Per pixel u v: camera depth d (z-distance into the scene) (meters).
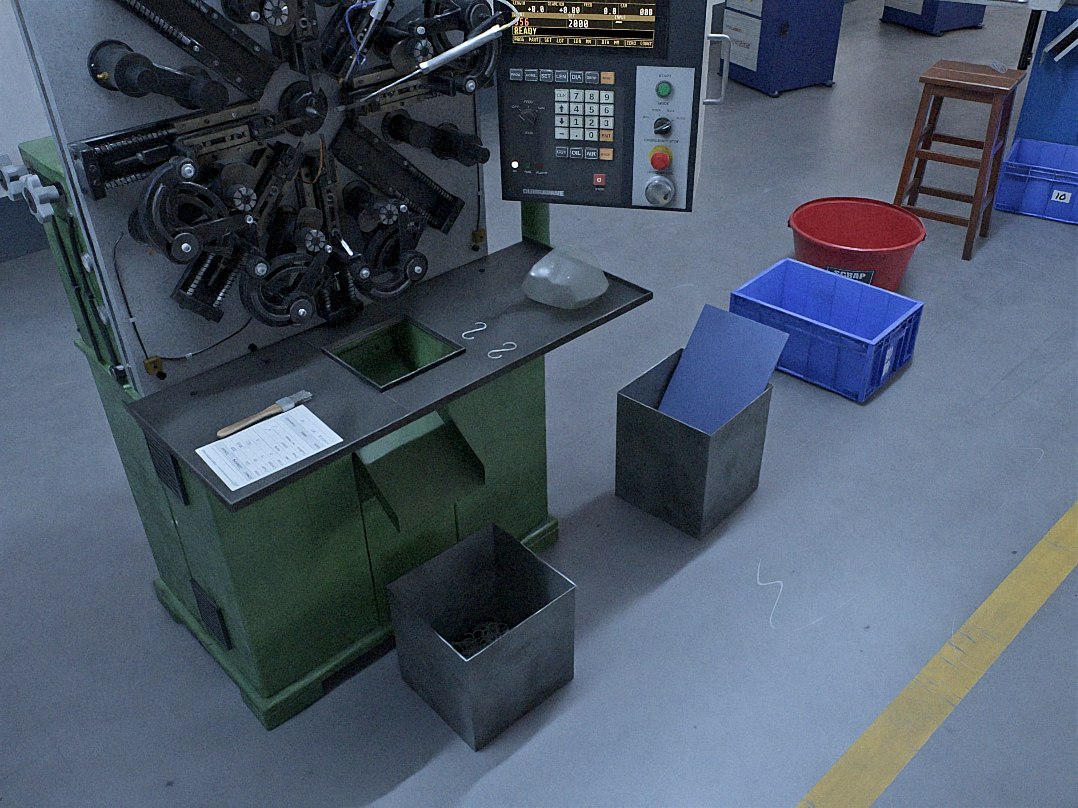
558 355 3.428
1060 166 4.461
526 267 2.255
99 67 1.524
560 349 3.462
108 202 1.645
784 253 4.066
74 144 1.559
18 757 2.102
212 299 1.843
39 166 1.745
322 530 2.028
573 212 4.460
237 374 1.895
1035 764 2.039
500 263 2.274
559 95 2.082
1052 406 3.113
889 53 6.557
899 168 4.831
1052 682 2.213
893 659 2.277
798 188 4.643
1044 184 4.229
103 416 3.170
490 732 2.095
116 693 2.239
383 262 2.032
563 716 2.162
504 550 2.262
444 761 2.073
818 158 4.965
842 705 2.172
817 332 3.150
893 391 3.201
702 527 2.599
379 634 2.274
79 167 1.561
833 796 1.987
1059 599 2.424
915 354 3.388
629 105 2.069
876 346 3.038
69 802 2.009
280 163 1.772
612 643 2.334
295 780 2.042
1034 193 4.269
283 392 1.839
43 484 2.882
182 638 2.373
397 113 1.968
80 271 1.786
